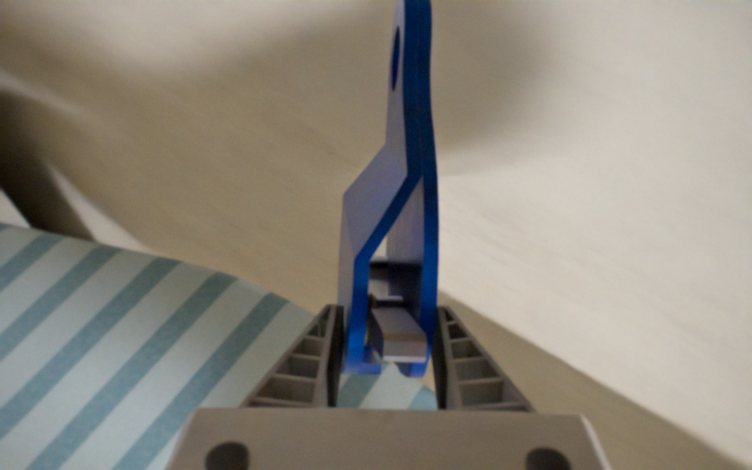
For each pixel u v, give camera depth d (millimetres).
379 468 88
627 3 290
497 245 478
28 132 981
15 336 449
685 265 383
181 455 91
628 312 445
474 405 135
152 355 440
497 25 339
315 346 162
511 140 392
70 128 856
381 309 181
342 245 218
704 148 320
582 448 92
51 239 495
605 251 414
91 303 463
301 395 145
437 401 155
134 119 710
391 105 207
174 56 561
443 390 151
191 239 896
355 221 184
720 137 311
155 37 556
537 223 433
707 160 324
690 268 382
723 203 336
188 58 549
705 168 328
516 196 426
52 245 492
